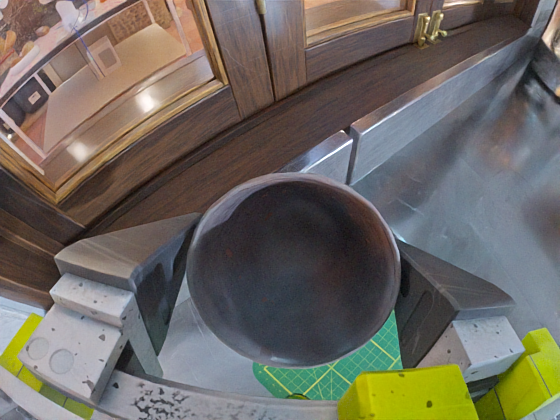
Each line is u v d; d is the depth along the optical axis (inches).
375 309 3.69
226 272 4.71
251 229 5.52
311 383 9.58
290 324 4.66
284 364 3.72
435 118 14.08
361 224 4.39
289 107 13.08
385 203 12.83
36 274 7.81
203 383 9.97
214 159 12.09
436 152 13.86
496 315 2.20
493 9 17.06
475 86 14.78
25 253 7.68
